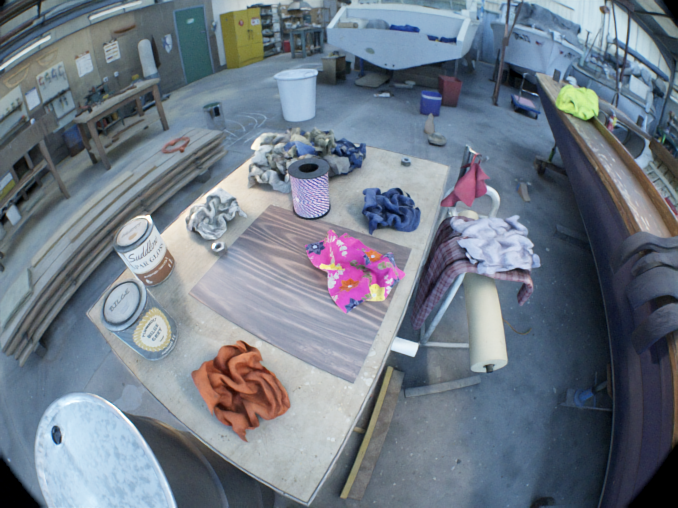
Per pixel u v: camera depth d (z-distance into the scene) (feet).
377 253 1.914
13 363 2.533
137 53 13.064
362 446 2.678
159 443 1.144
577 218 5.749
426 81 13.793
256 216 2.248
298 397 1.239
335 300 1.626
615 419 1.059
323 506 2.169
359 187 2.494
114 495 0.647
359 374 1.327
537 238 5.279
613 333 1.612
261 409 1.094
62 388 2.704
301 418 1.157
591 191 2.431
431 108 10.097
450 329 3.966
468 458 2.471
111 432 0.986
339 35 10.688
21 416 1.720
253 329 1.520
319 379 1.312
